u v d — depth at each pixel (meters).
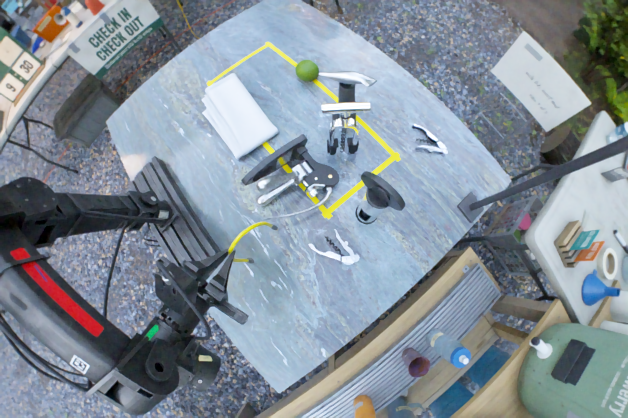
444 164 0.555
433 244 0.536
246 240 0.544
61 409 1.158
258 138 0.542
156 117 0.586
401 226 0.542
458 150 0.558
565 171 0.243
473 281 0.794
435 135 0.562
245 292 0.533
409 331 0.796
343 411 0.759
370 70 0.585
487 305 0.783
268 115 0.575
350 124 0.420
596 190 0.528
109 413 1.173
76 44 0.688
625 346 0.262
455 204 0.544
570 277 0.504
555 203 0.526
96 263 1.292
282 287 0.533
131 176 0.569
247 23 0.617
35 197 0.144
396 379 0.791
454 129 0.564
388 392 0.761
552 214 0.523
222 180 0.560
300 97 0.578
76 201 0.217
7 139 0.690
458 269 0.829
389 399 0.765
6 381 1.169
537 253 0.534
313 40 0.601
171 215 0.500
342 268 0.535
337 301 0.528
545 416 0.368
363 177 0.360
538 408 0.395
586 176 0.533
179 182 0.562
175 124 0.581
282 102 0.578
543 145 1.290
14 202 0.116
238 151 0.539
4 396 1.149
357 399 0.737
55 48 0.654
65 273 1.287
